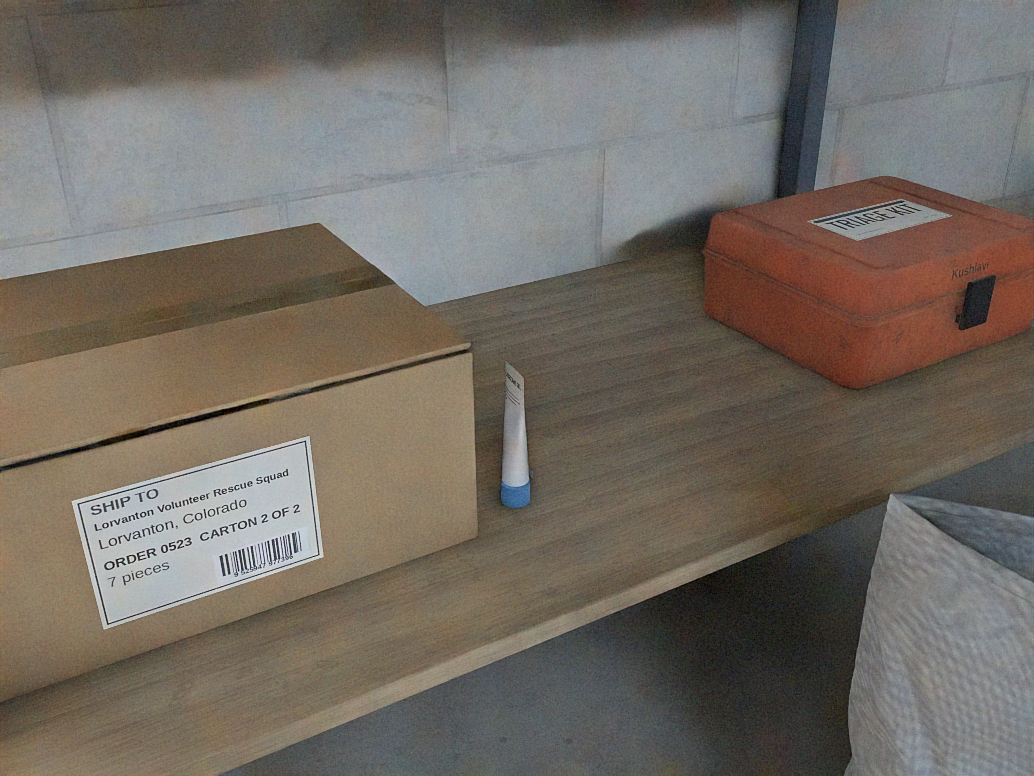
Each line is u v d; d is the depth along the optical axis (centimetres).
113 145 98.1
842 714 98.1
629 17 121.1
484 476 88.0
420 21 108.4
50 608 64.3
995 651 60.7
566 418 96.7
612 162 128.3
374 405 70.4
